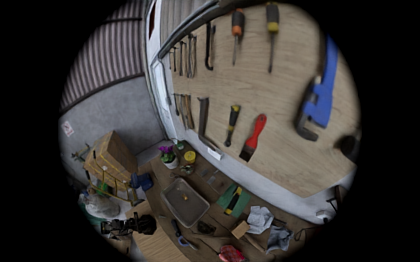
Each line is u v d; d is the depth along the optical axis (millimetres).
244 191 496
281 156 221
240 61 190
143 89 1263
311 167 129
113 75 646
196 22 161
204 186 552
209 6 83
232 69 223
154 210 331
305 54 58
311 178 127
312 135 97
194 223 291
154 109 1601
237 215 347
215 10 94
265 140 253
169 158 593
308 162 138
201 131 492
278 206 312
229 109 315
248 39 132
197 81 365
